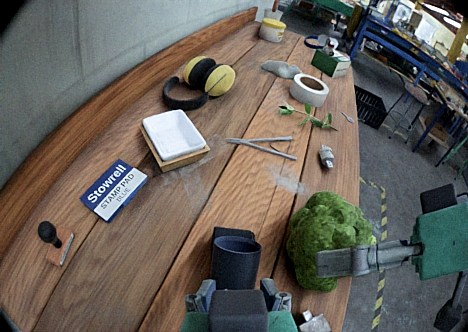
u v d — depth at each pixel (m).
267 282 0.235
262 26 0.979
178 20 0.585
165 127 0.491
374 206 1.707
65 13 0.247
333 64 0.849
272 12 1.012
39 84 0.273
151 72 0.566
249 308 0.121
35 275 0.267
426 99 2.032
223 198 0.442
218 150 0.513
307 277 0.328
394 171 2.041
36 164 0.313
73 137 0.391
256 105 0.643
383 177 1.946
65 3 0.233
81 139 0.418
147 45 0.520
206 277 0.347
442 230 0.133
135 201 0.401
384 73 4.002
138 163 0.454
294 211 0.453
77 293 0.277
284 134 0.588
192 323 0.135
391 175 1.992
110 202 0.373
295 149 0.562
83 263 0.310
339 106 0.745
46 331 0.217
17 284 0.242
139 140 0.489
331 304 0.347
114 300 0.290
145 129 0.462
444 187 0.153
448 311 0.127
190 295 0.204
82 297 0.276
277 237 0.413
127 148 0.470
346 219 0.303
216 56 0.798
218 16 0.813
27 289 0.246
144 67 0.526
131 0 0.374
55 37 0.257
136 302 0.298
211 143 0.522
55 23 0.240
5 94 0.211
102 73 0.420
